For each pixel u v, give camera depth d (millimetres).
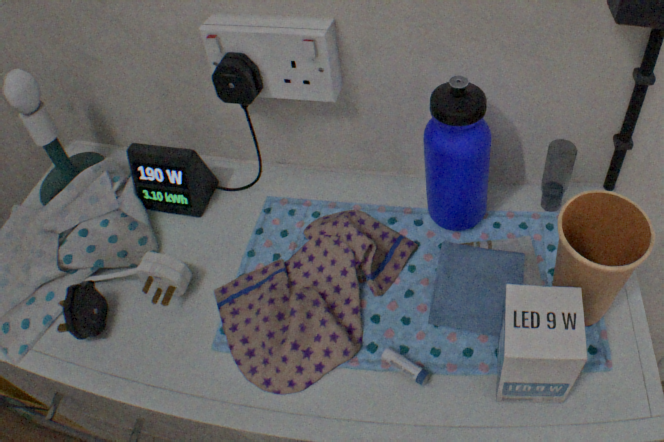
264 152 555
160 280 370
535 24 480
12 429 623
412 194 569
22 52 410
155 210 460
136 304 368
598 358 435
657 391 414
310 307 400
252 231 478
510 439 361
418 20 464
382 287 454
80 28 409
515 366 328
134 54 442
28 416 634
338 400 358
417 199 565
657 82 540
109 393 292
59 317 324
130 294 374
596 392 408
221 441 368
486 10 464
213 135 529
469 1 456
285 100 508
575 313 353
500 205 580
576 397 401
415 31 471
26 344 286
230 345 366
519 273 489
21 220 379
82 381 288
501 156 592
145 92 477
